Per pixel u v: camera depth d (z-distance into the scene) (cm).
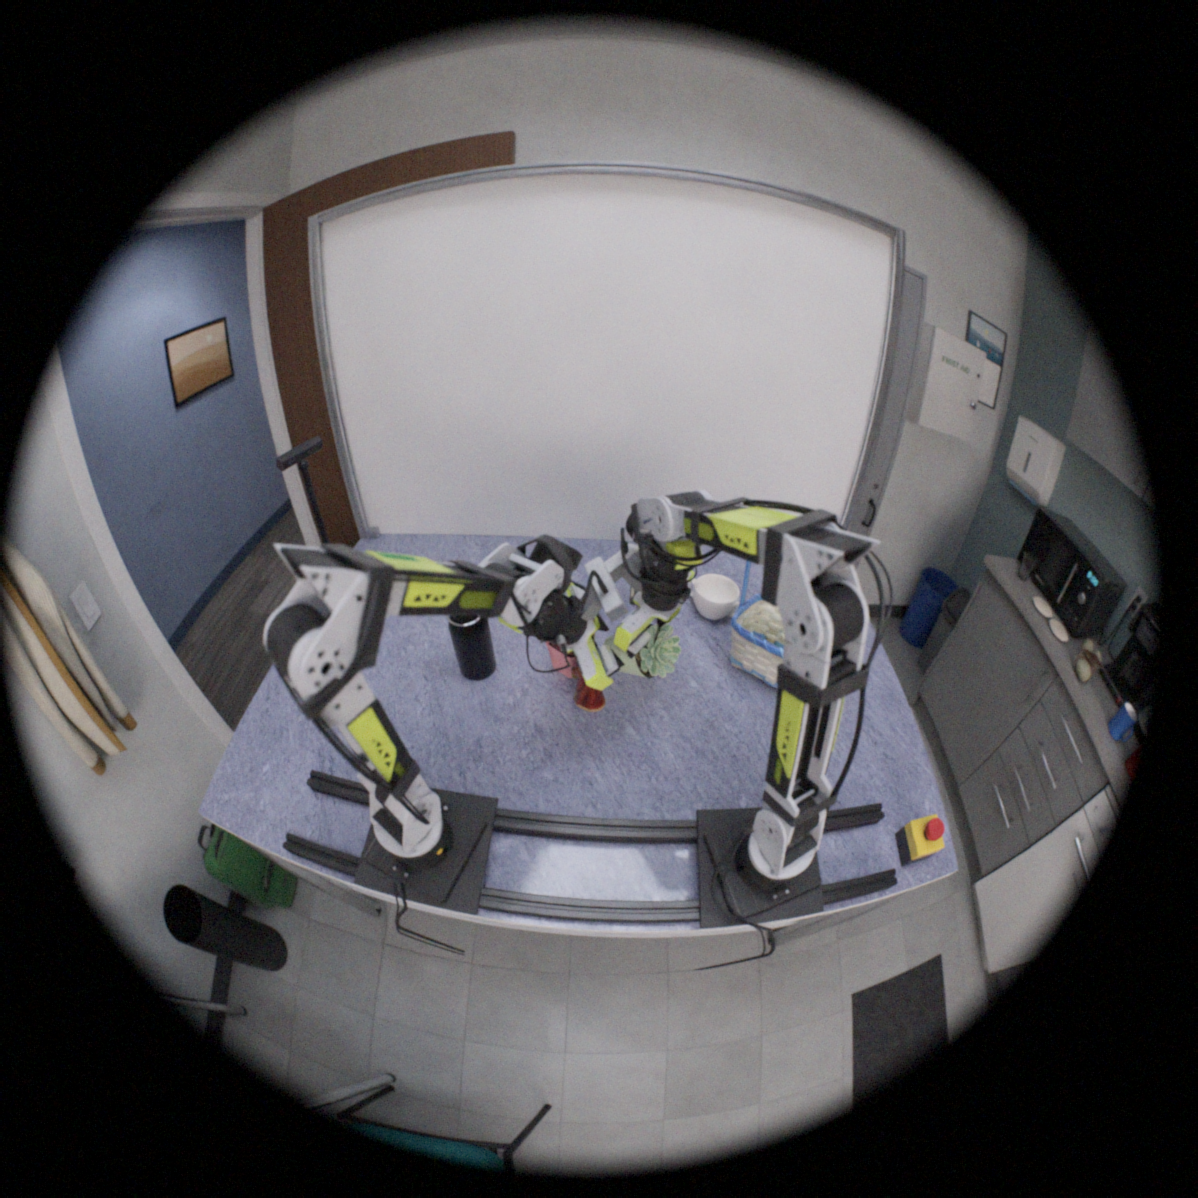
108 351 96.5
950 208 74.3
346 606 28.5
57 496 41.9
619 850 57.9
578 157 95.9
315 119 65.4
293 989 77.5
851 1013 72.0
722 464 102.9
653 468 105.6
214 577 235.7
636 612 62.8
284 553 27.3
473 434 103.0
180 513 195.4
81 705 44.4
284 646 27.0
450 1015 84.6
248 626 214.9
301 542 283.9
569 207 66.4
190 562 209.6
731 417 94.9
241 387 233.5
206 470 215.4
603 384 93.1
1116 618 68.7
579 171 58.5
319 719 28.7
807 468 100.4
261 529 287.9
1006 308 95.7
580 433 101.3
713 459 102.4
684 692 80.8
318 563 27.6
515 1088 64.0
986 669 116.8
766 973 93.9
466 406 98.3
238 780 60.3
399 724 74.3
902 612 220.0
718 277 74.0
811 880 46.9
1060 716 69.4
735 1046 73.4
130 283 89.6
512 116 81.9
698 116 78.3
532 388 94.8
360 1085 44.6
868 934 95.9
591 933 94.1
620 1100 60.7
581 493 111.7
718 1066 67.9
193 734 97.6
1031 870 61.3
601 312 82.2
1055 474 101.9
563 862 56.4
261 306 112.1
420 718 75.6
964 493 166.2
